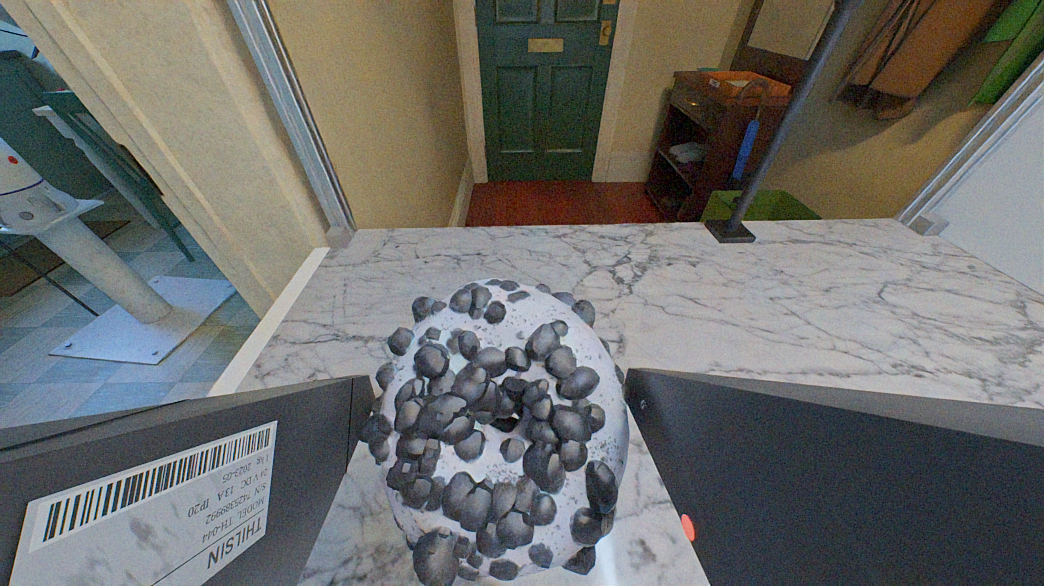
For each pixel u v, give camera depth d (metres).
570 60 2.097
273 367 0.377
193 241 2.063
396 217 0.986
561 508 0.078
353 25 0.732
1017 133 0.473
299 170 0.530
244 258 0.588
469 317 0.093
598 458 0.082
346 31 0.702
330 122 0.638
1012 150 0.478
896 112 1.076
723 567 0.059
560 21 1.968
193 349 1.443
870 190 1.212
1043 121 0.450
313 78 0.586
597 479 0.079
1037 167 0.456
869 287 0.469
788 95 1.500
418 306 0.099
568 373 0.087
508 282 0.101
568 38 2.020
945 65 0.946
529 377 0.091
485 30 1.991
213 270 1.848
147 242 2.058
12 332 1.522
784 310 0.437
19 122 2.081
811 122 1.452
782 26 1.567
